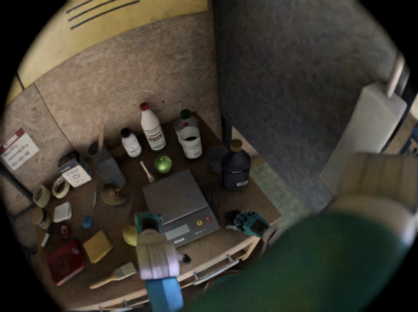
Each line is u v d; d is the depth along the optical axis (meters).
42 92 0.440
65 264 0.453
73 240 0.516
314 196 0.578
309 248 0.064
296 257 0.064
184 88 0.786
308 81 0.407
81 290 0.416
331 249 0.055
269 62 0.495
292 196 1.244
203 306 0.064
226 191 0.639
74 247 0.500
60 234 0.540
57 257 0.465
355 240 0.052
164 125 0.853
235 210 0.545
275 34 0.412
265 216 0.575
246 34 0.508
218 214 0.591
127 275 0.462
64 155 0.661
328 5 0.232
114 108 0.675
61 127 0.578
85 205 0.622
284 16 0.349
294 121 0.527
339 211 0.073
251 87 0.639
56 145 0.608
